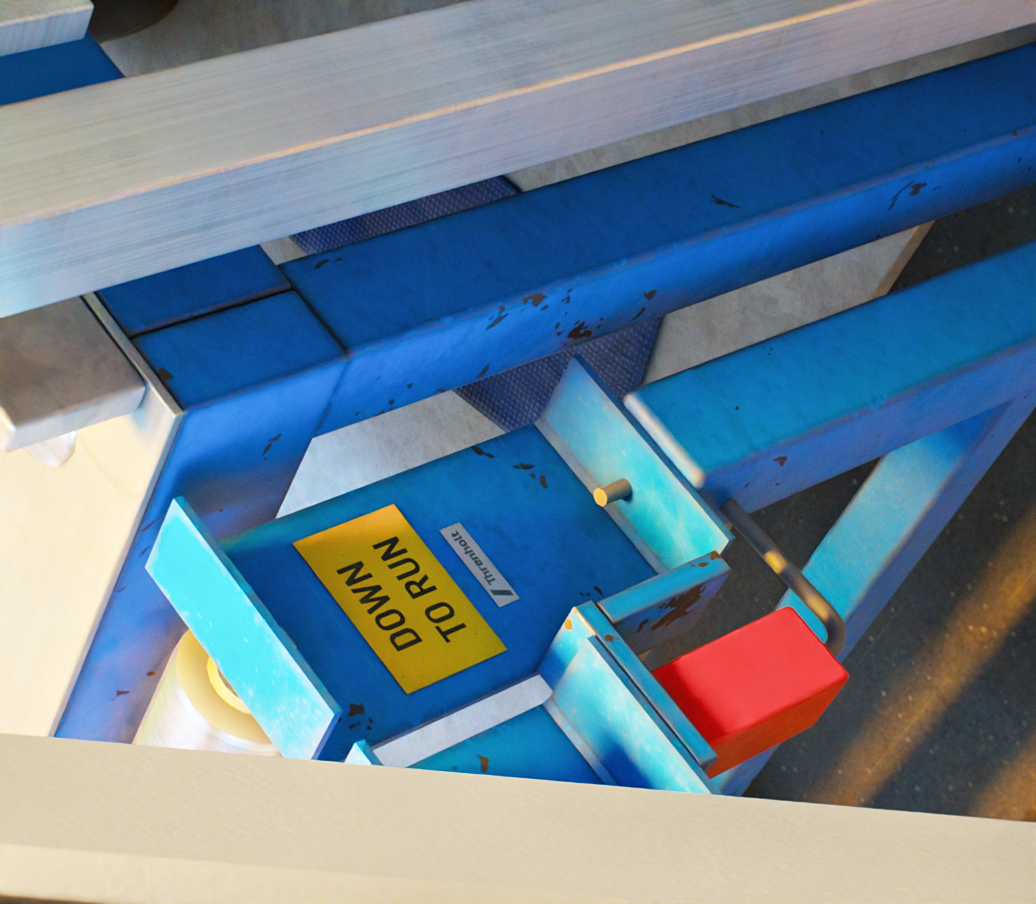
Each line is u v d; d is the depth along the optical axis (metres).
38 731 0.818
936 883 0.140
